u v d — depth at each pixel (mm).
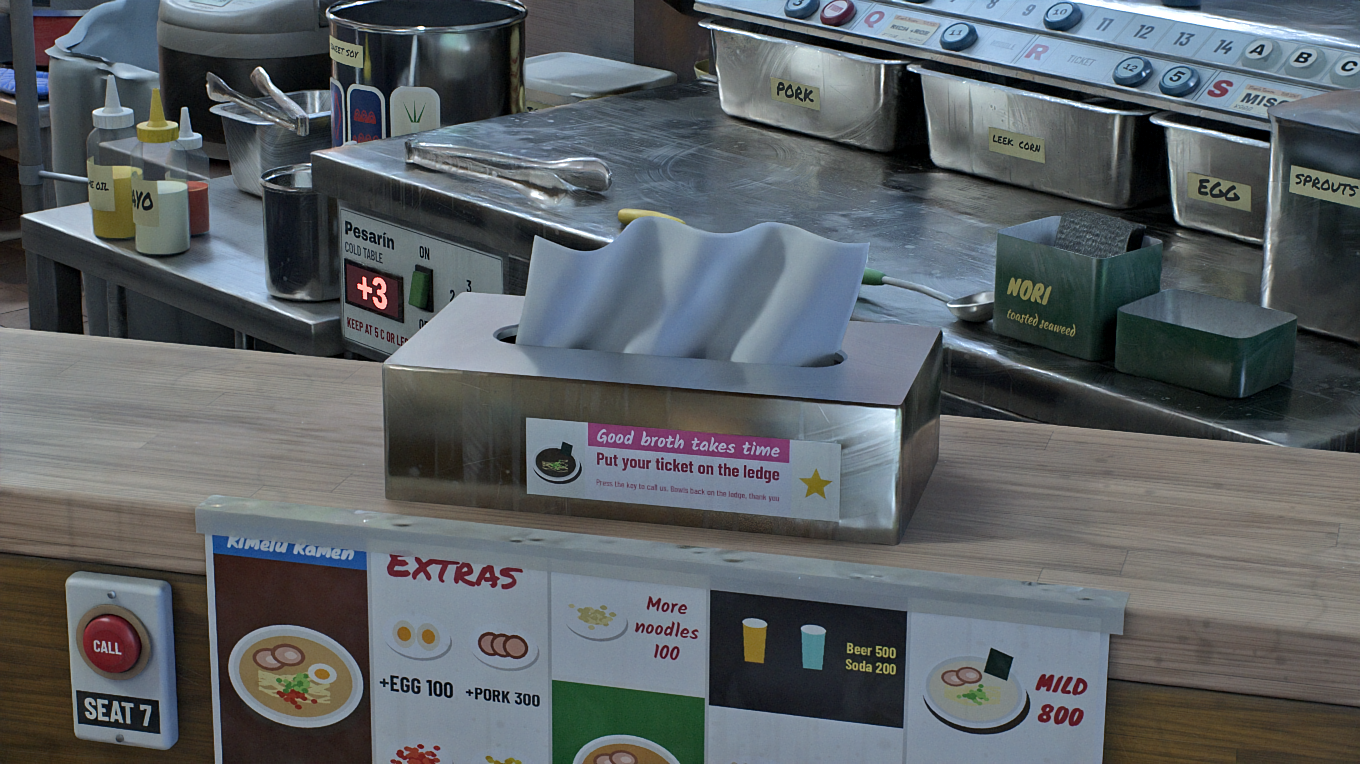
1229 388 2194
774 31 3143
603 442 1368
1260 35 2682
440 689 1383
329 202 3027
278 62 3642
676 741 1358
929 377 1408
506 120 3070
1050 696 1301
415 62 3245
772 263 1402
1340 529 1375
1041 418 2271
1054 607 1289
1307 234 2337
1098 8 2813
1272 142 2348
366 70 3266
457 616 1369
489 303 1480
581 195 2771
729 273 1404
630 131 3026
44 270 3396
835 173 2861
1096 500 1410
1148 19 2768
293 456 1461
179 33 3670
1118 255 2264
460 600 1366
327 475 1435
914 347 1415
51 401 1541
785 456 1349
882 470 1340
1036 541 1357
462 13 3448
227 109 3492
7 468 1441
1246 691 1279
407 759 1399
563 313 1404
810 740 1339
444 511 1389
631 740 1364
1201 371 2207
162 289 3191
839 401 1336
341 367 1601
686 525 1371
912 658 1314
